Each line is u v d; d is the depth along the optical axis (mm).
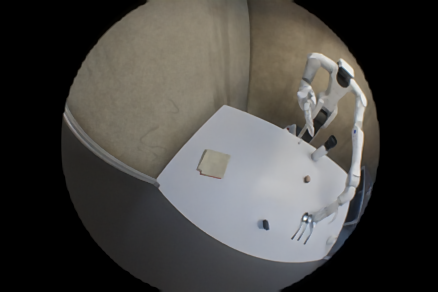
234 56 702
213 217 409
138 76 268
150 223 183
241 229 360
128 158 398
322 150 390
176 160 600
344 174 338
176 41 286
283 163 520
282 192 432
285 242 259
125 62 170
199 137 679
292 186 437
